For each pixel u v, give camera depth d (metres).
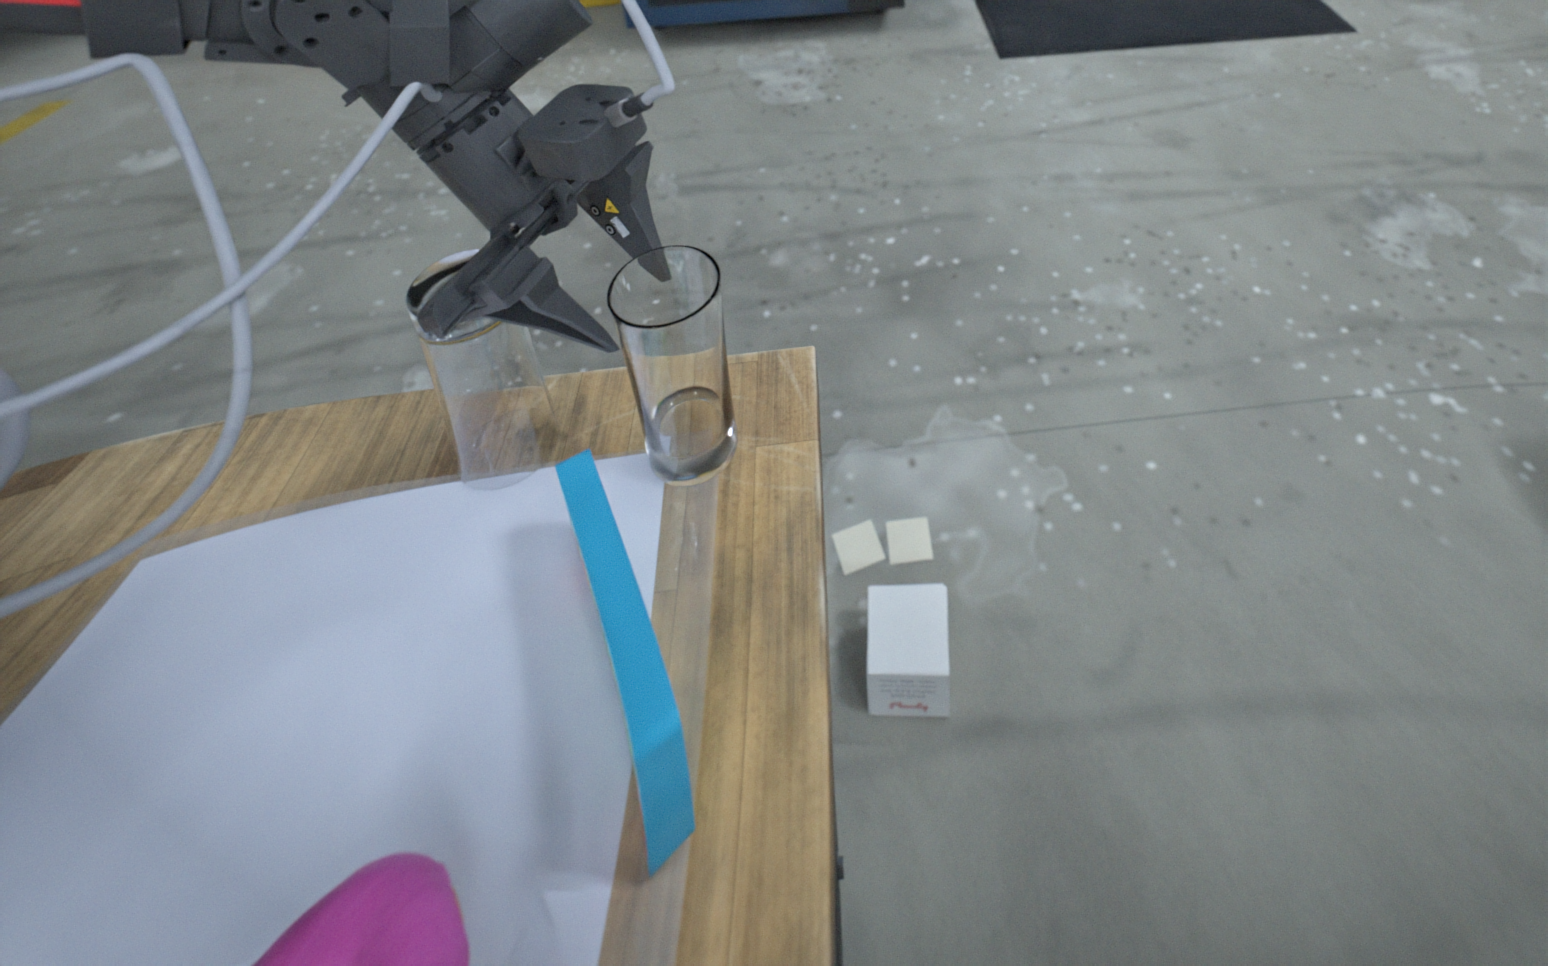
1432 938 1.058
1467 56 2.491
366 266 1.884
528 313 0.512
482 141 0.484
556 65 2.576
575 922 0.416
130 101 2.479
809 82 2.456
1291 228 1.907
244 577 0.539
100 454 0.618
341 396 1.604
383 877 0.407
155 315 1.801
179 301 1.827
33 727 0.509
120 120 2.400
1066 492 1.402
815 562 0.522
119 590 0.548
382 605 0.516
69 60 2.685
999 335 1.673
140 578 0.550
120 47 0.400
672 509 0.553
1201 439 1.477
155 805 0.473
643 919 0.413
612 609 0.428
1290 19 2.683
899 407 1.544
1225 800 1.100
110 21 0.396
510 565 0.528
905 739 1.136
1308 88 2.371
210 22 0.417
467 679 0.483
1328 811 1.104
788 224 1.953
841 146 2.194
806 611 0.499
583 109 0.464
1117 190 2.026
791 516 0.547
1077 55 2.545
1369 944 1.046
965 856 1.059
